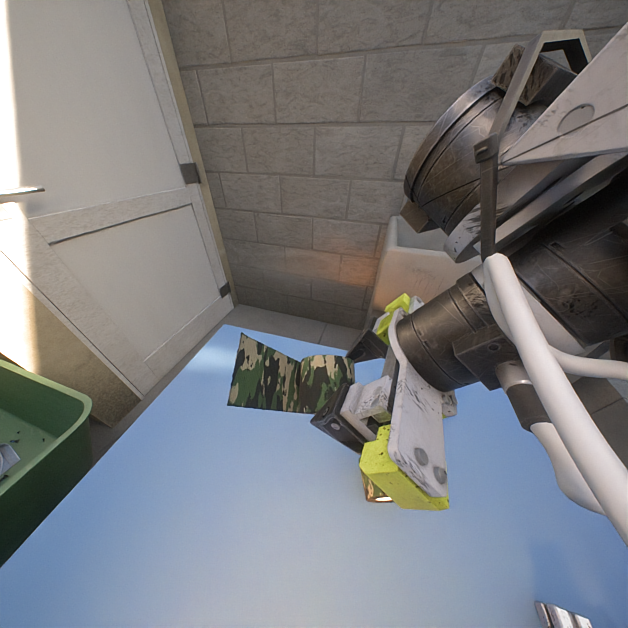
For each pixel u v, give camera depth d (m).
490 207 0.080
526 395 0.075
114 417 1.080
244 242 1.504
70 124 0.729
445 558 0.263
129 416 1.134
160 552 0.265
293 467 0.335
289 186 1.180
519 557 0.264
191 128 1.135
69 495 0.307
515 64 0.081
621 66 0.051
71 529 0.280
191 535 0.276
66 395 0.572
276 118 1.011
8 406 0.753
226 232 1.499
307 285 1.565
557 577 0.252
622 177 0.077
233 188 1.286
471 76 0.761
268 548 0.268
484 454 0.351
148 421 0.389
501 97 0.087
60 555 0.262
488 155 0.075
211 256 1.482
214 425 0.384
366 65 0.820
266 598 0.239
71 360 0.862
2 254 0.646
